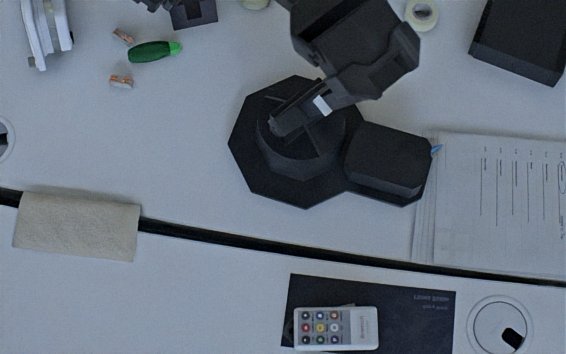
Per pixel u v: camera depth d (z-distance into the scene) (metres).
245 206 1.111
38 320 1.030
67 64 1.261
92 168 1.160
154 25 1.290
